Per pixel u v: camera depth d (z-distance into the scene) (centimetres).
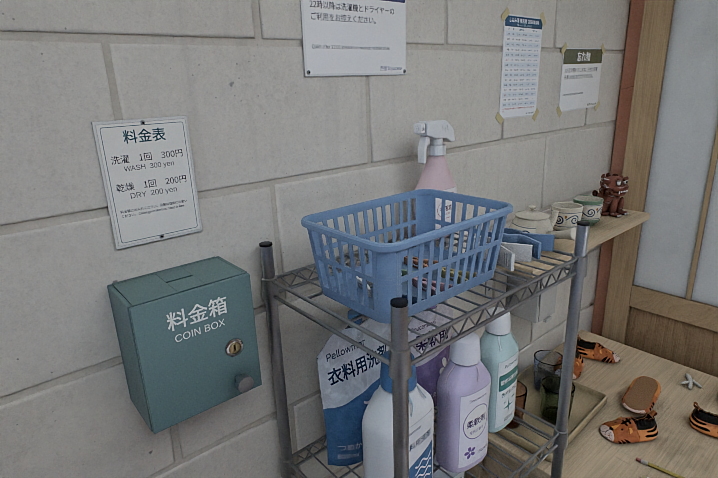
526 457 105.8
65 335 58.6
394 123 86.6
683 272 138.6
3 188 51.6
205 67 63.0
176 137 61.7
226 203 68.7
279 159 72.9
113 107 57.2
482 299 117.6
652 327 148.3
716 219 129.6
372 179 85.9
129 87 57.6
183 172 63.2
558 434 87.2
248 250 72.6
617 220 126.8
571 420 115.9
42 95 52.1
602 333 160.0
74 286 58.1
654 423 109.8
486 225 64.0
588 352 141.3
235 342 62.7
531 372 135.4
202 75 62.9
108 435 64.5
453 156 99.3
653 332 148.4
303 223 63.0
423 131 81.6
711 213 130.2
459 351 74.5
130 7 55.8
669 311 142.6
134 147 58.7
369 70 80.0
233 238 70.5
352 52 77.0
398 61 83.7
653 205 140.8
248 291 62.6
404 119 88.0
